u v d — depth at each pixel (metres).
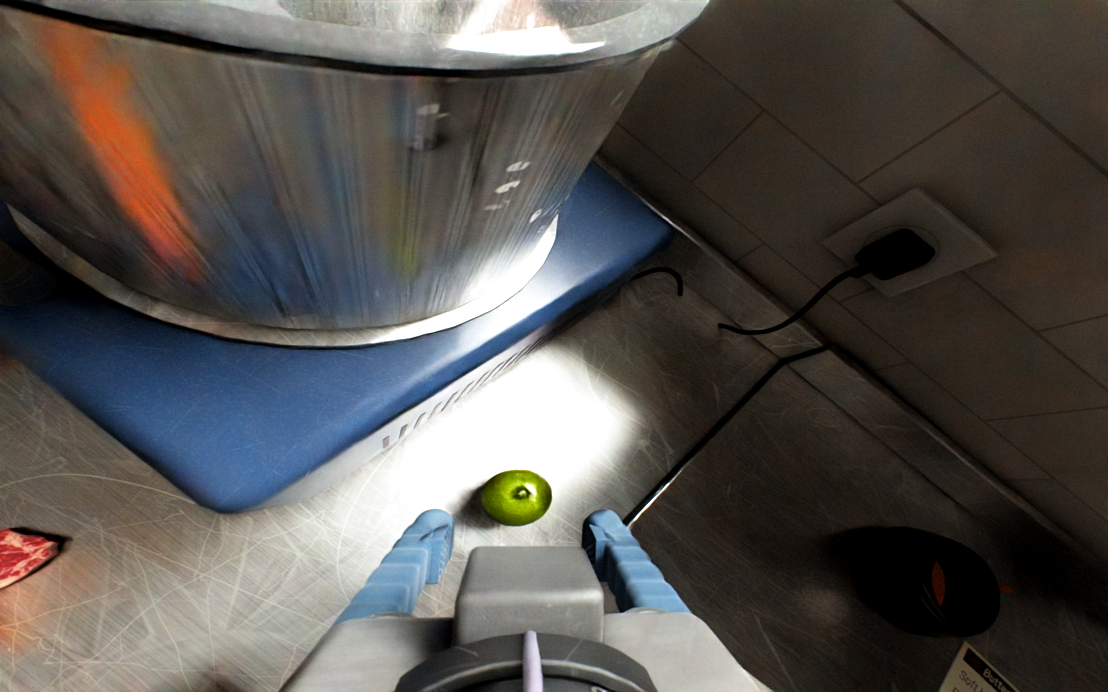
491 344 0.233
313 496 0.309
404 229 0.133
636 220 0.295
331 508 0.339
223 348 0.191
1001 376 0.415
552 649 0.096
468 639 0.101
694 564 0.411
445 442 0.382
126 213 0.115
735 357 0.517
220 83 0.077
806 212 0.409
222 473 0.175
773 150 0.386
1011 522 0.513
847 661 0.422
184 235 0.123
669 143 0.438
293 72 0.077
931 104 0.305
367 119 0.090
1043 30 0.254
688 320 0.516
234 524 0.317
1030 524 0.499
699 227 0.489
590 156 0.164
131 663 0.276
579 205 0.284
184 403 0.180
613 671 0.094
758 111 0.371
